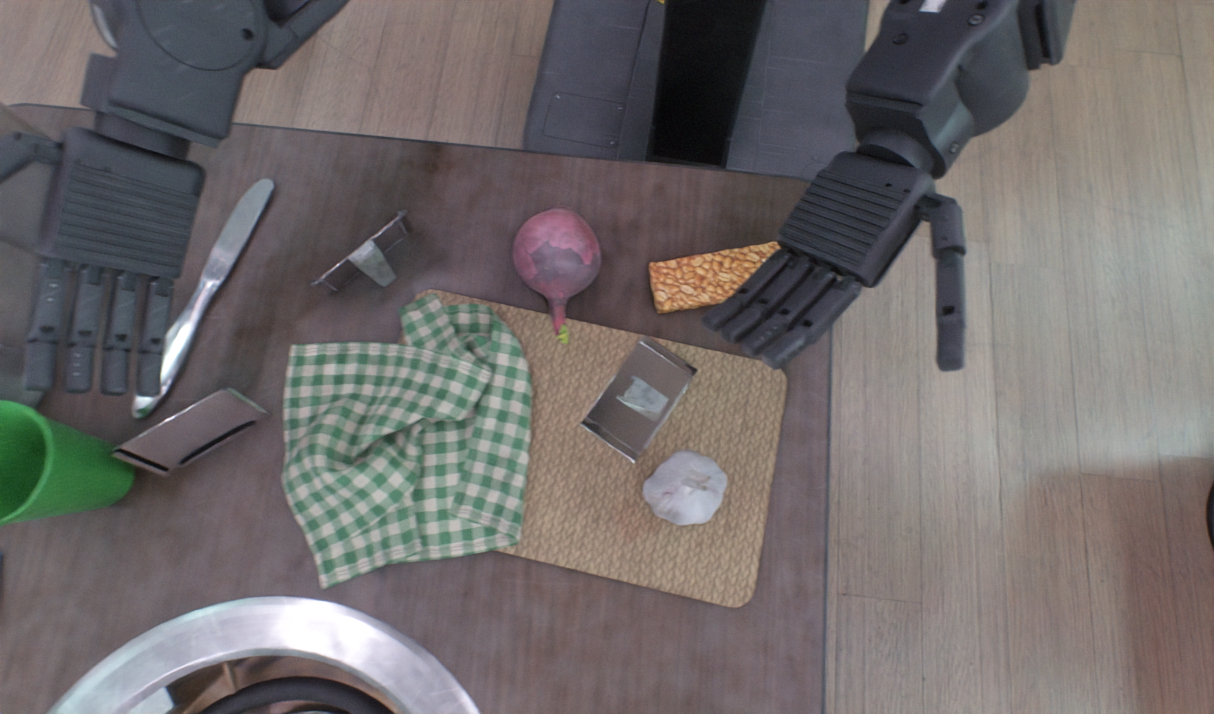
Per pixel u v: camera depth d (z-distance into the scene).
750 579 0.502
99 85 0.403
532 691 0.485
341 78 1.461
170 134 0.415
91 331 0.437
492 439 0.521
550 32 1.046
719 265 0.557
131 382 0.545
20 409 0.434
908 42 0.428
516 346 0.537
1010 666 1.151
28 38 1.488
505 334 0.537
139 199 0.435
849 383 1.282
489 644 0.493
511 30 1.494
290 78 1.460
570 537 0.509
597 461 0.524
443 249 0.576
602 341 0.550
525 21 1.500
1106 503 1.223
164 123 0.406
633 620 0.497
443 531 0.509
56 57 1.474
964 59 0.408
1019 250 1.356
